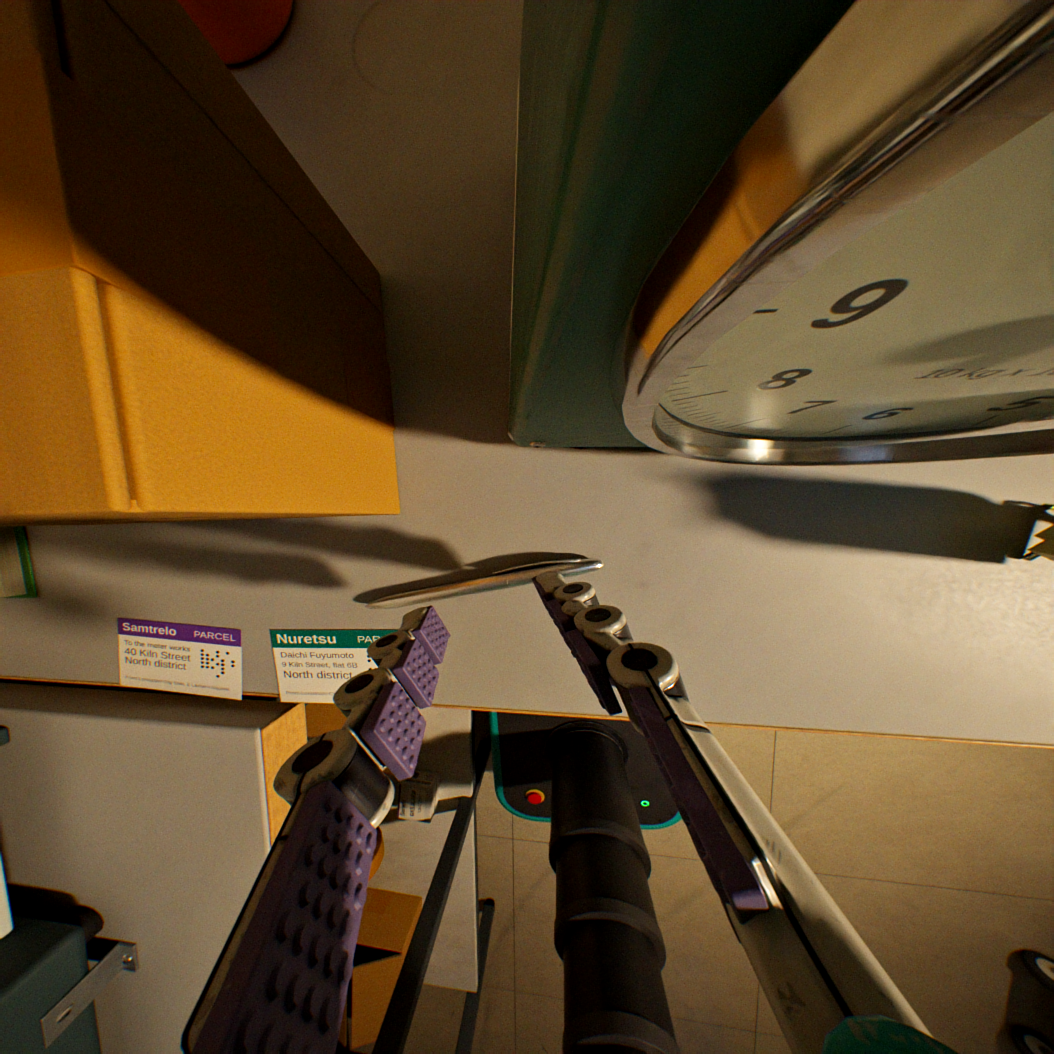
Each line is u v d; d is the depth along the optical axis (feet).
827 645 0.539
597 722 2.425
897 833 3.011
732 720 0.569
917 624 0.520
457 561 0.601
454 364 0.569
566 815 1.761
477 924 2.896
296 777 0.199
